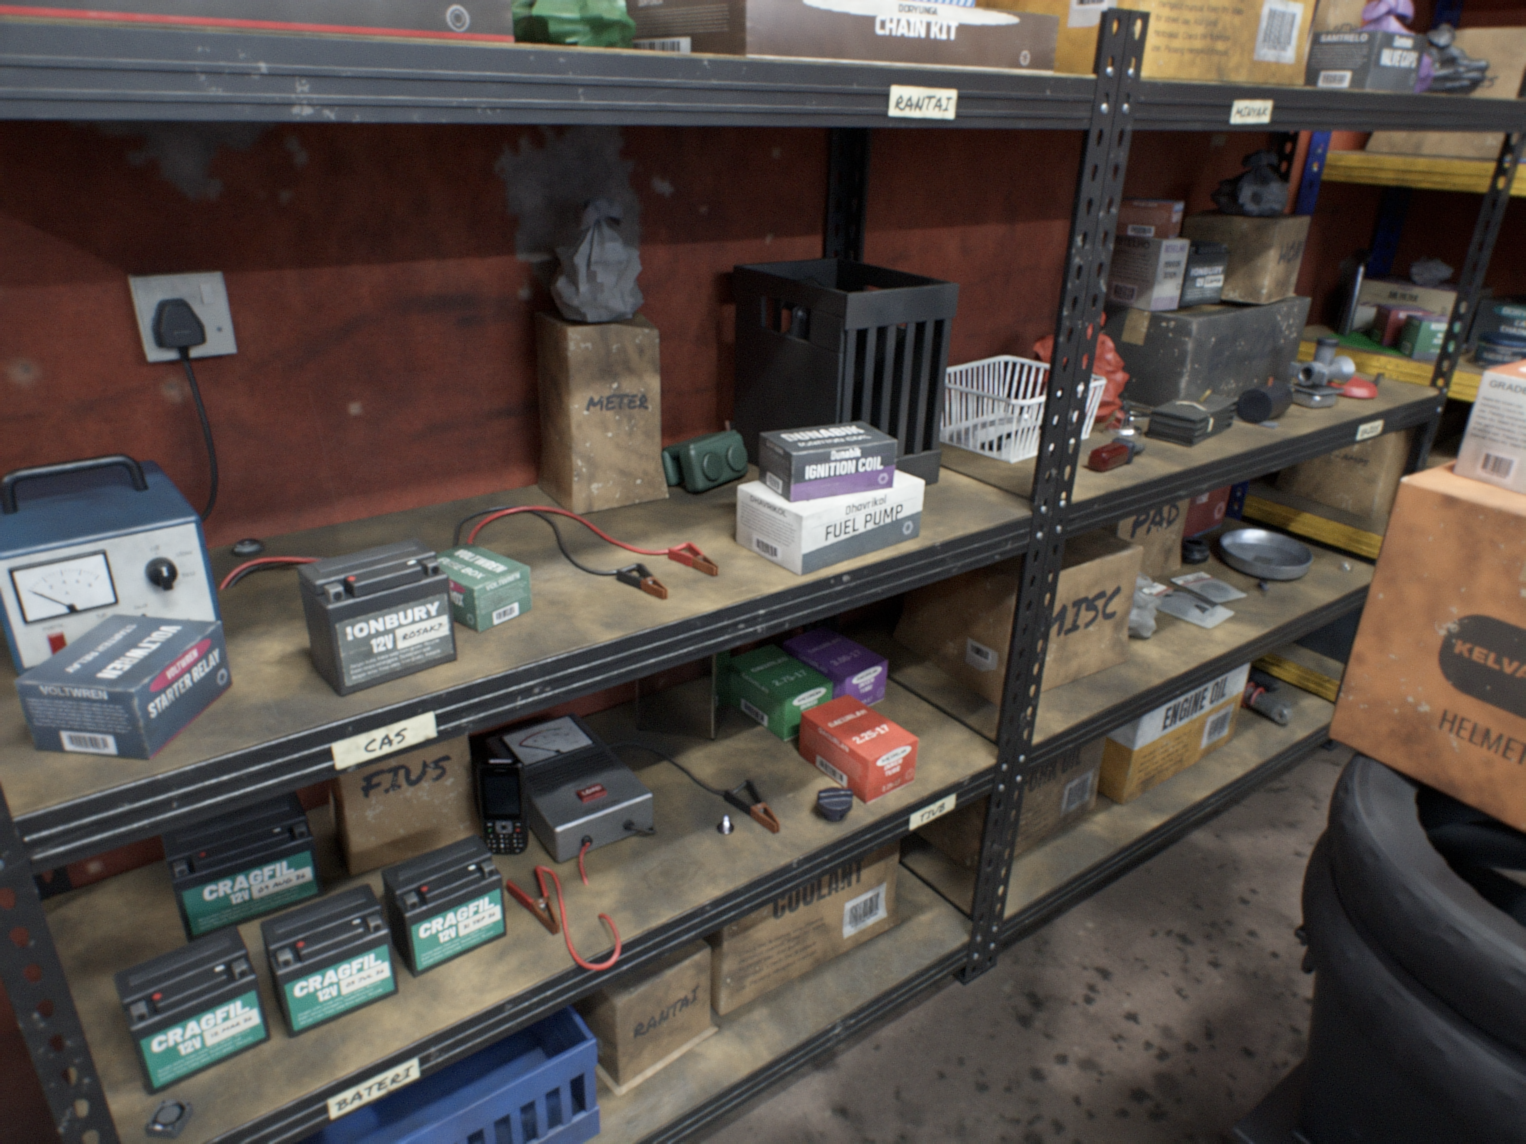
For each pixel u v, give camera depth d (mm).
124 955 1174
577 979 1189
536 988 1157
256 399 1208
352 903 1110
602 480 1347
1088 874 1890
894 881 1703
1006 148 1776
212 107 690
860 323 1310
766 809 1424
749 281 1450
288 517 1277
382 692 942
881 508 1245
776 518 1201
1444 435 2525
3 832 769
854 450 1204
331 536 1262
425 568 955
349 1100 1052
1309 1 1376
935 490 1470
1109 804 2052
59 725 833
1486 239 1945
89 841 809
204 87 684
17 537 913
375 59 738
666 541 1276
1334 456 2495
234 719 896
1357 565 2282
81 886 1285
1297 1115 1220
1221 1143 1498
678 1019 1458
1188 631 1972
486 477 1416
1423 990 904
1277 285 1969
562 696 1035
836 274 1574
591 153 1343
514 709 1005
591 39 945
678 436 1581
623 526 1316
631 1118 1397
